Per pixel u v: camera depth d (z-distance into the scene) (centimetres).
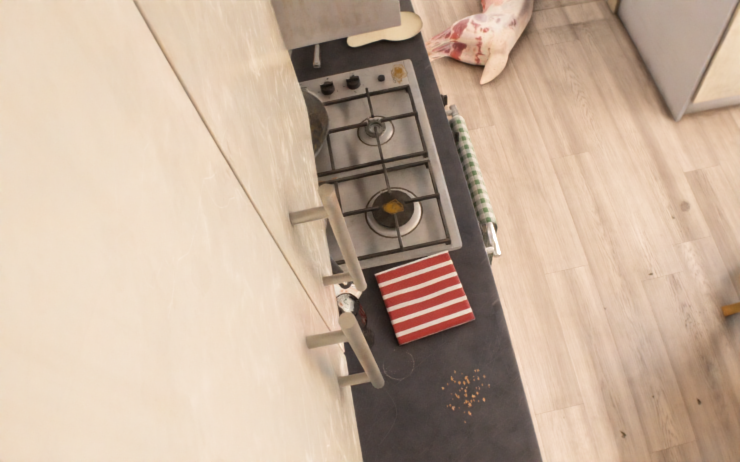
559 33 275.7
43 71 13.4
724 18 191.4
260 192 37.4
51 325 11.8
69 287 12.9
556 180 241.0
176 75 24.9
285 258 42.2
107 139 16.5
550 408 201.7
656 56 249.3
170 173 21.4
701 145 239.5
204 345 21.2
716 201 227.3
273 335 32.6
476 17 259.8
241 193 32.2
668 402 196.4
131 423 14.3
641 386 200.4
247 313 28.2
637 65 262.0
